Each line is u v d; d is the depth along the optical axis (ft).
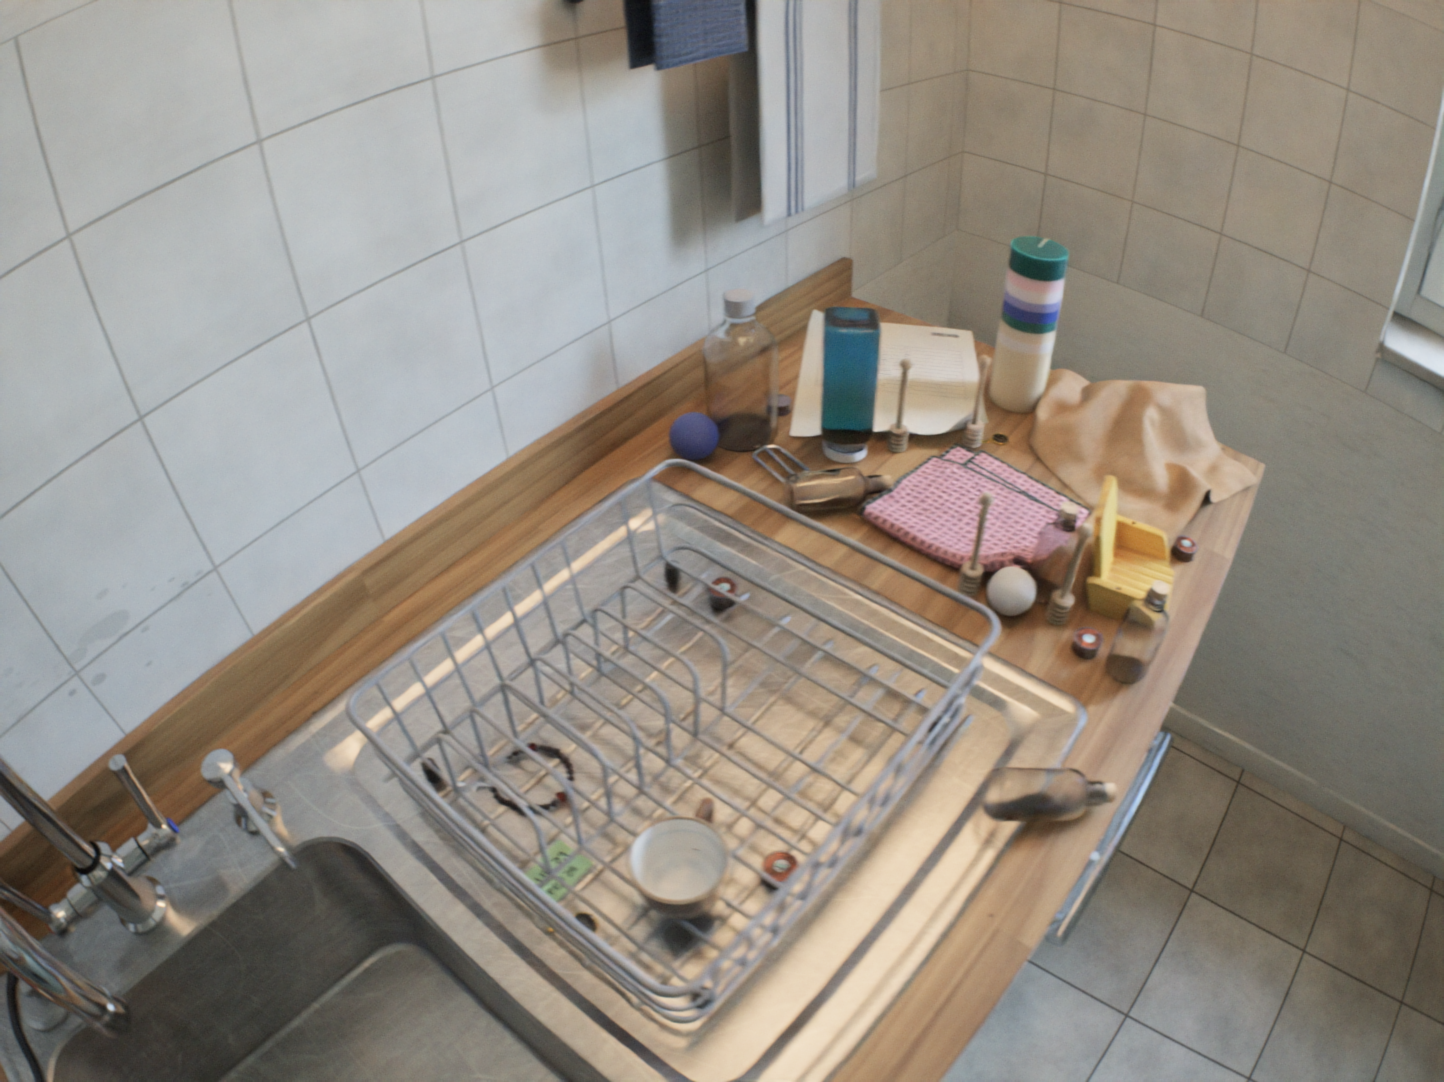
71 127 1.197
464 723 2.203
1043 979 4.220
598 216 2.514
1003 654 2.268
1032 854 1.823
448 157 2.003
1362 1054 3.345
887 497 2.692
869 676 2.161
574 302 2.614
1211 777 5.062
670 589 2.531
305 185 1.730
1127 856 4.732
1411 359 2.949
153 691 1.961
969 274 4.625
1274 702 4.653
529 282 2.434
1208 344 3.827
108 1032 0.955
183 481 1.821
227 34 1.366
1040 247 2.715
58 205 1.262
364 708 2.219
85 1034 1.463
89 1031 1.473
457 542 2.605
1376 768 4.229
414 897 1.807
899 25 3.203
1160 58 3.089
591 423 2.850
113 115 1.262
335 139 1.727
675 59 2.105
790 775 2.052
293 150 1.657
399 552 2.432
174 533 1.855
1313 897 4.250
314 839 1.919
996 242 4.377
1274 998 3.814
